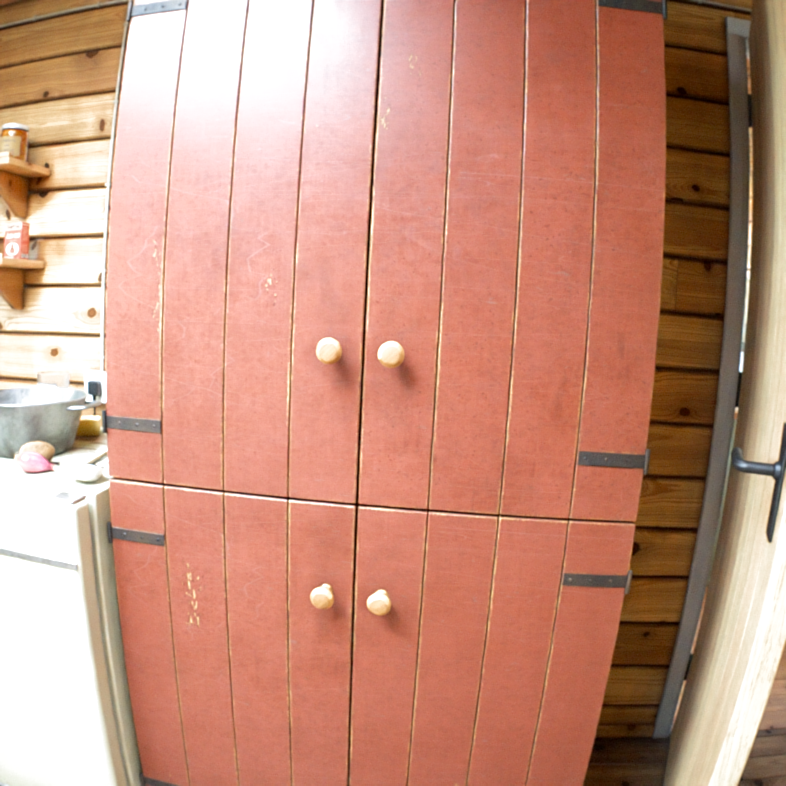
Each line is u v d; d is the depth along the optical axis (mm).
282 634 993
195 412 956
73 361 1575
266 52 869
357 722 1003
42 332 1582
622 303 866
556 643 945
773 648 630
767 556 676
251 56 872
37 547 932
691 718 1121
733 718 656
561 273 870
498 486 921
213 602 999
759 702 639
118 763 1017
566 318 878
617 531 911
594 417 892
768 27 866
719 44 1289
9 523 933
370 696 992
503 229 870
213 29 871
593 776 1388
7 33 1471
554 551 925
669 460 1444
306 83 872
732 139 1310
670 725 1526
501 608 946
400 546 949
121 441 977
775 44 803
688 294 1387
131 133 907
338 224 894
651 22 801
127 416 970
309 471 948
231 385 944
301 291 913
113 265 939
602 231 855
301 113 877
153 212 921
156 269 932
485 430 912
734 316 1367
